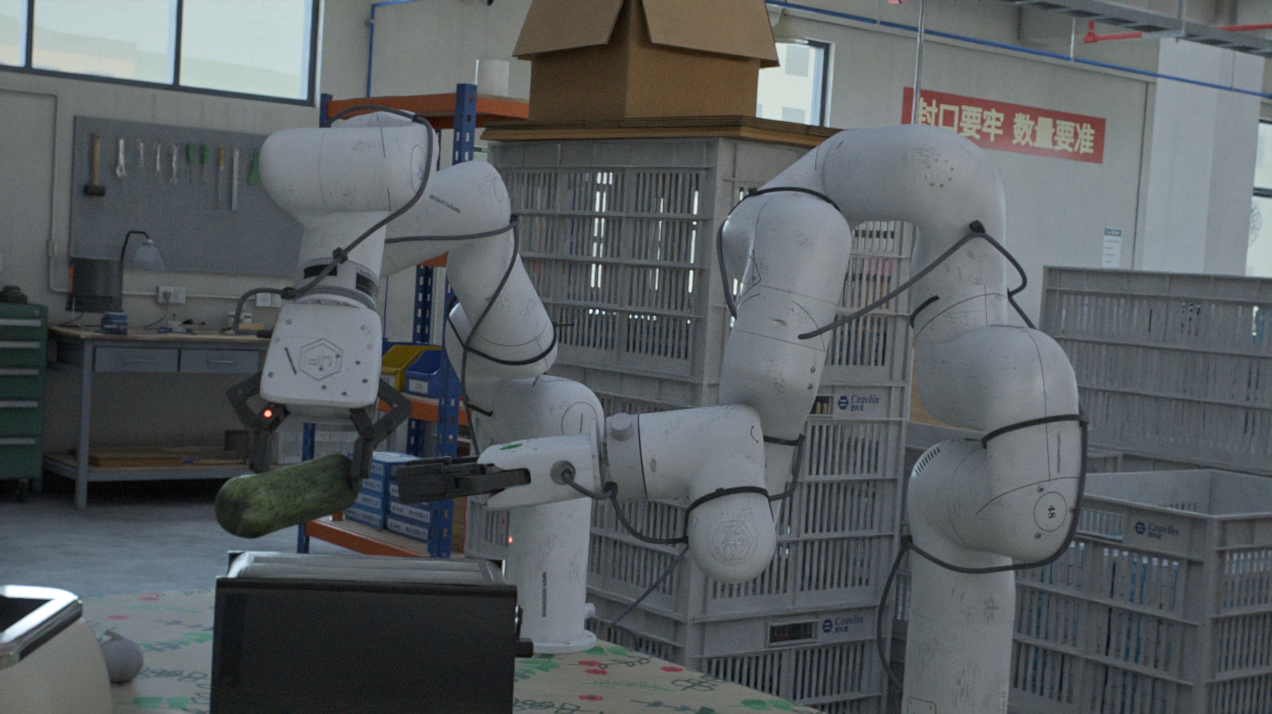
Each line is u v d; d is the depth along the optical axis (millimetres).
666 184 2992
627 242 3074
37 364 8697
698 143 2928
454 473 1524
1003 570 1566
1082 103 14069
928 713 1618
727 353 1546
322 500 1559
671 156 2970
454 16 10496
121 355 8732
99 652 1214
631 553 3056
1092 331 3749
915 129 1535
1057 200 13987
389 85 10272
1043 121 13797
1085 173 14168
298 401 1576
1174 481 3136
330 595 1415
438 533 4796
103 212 9285
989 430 1522
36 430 8723
